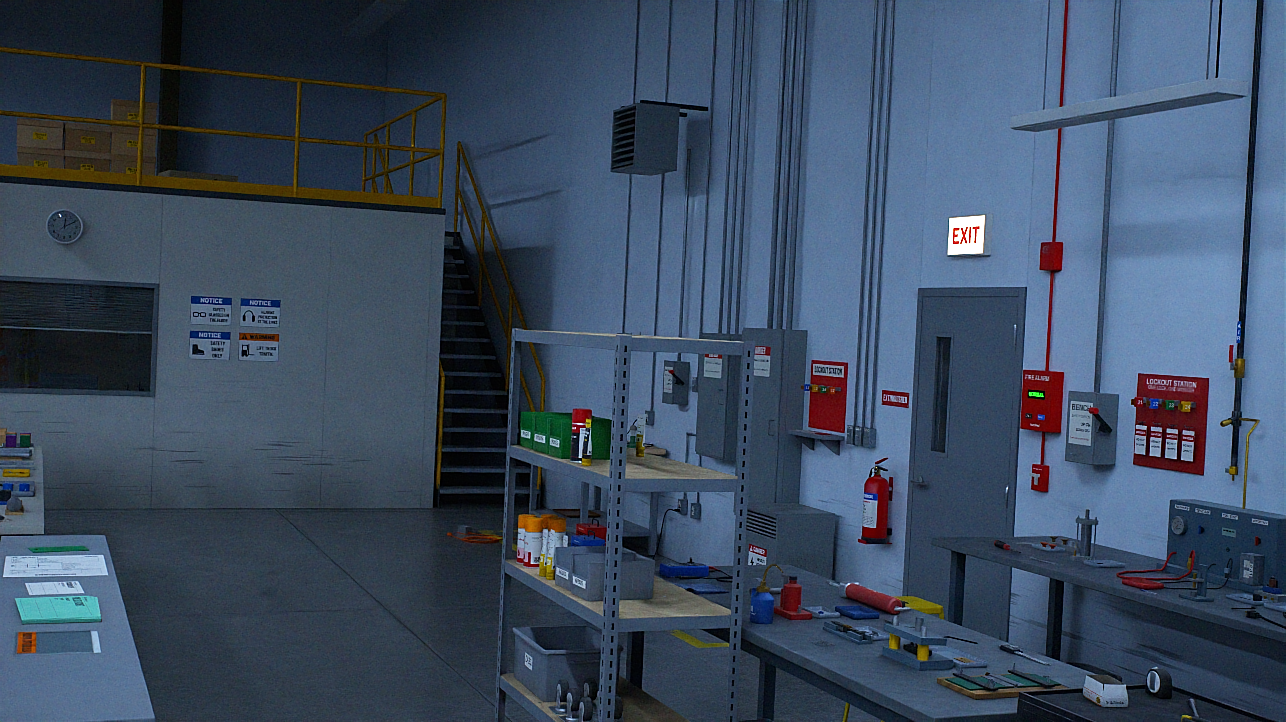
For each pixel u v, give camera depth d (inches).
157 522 490.11
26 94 803.59
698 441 431.43
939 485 326.51
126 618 113.61
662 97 482.00
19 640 104.07
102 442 514.87
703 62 452.80
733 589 182.33
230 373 529.99
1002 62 310.95
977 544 269.50
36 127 550.77
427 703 277.63
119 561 413.48
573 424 193.09
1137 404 265.13
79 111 813.87
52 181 505.53
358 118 870.70
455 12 731.68
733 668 182.74
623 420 176.03
